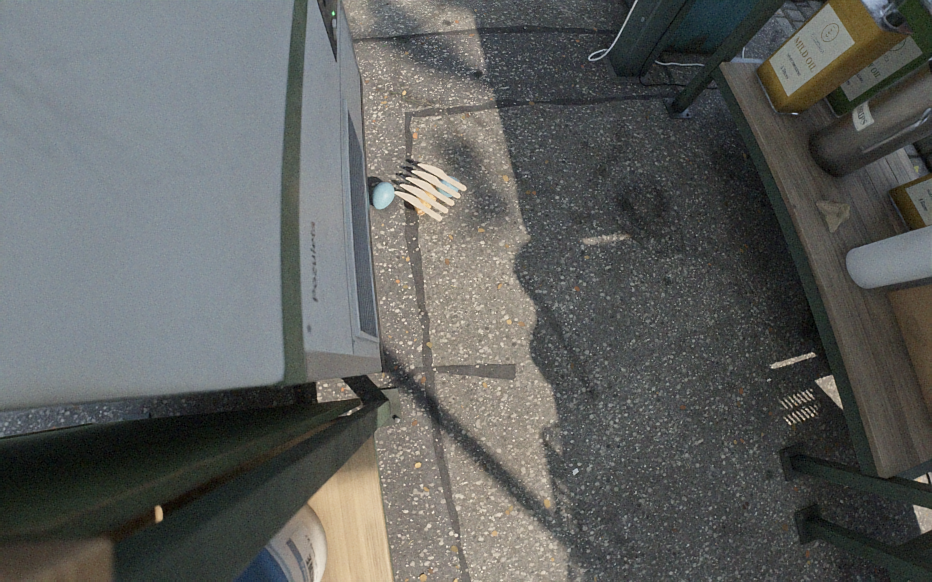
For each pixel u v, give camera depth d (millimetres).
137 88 136
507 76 1166
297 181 353
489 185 1039
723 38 1214
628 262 1000
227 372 188
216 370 177
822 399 917
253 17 266
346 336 489
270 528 212
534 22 1259
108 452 287
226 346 191
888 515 826
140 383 125
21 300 83
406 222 990
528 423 861
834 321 722
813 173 836
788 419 895
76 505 141
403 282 943
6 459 278
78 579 70
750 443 871
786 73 832
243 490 209
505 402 872
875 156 733
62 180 100
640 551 781
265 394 837
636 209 1051
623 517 804
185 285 161
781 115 888
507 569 757
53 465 239
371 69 1141
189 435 371
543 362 906
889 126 666
